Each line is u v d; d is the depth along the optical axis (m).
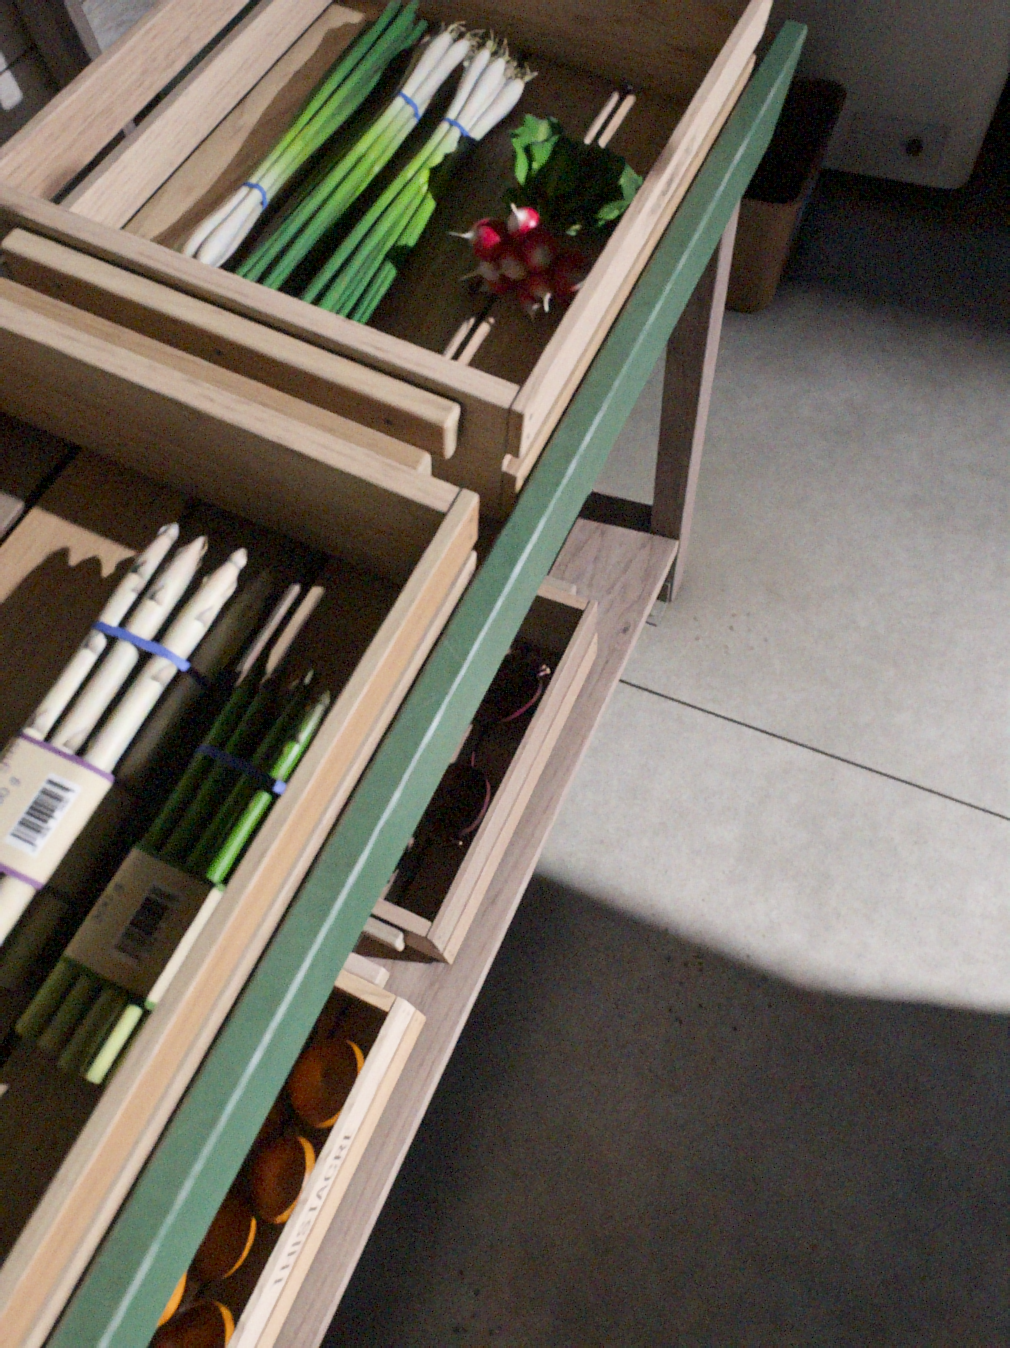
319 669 0.429
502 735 0.977
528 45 0.622
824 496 1.262
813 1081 0.924
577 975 0.995
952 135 1.401
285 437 0.385
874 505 1.247
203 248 0.503
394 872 0.871
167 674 0.383
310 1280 0.767
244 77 0.583
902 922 0.987
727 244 0.746
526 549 0.431
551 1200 0.897
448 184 0.570
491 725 0.993
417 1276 0.879
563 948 1.010
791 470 1.289
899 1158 0.885
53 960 0.371
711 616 1.190
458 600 0.424
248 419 0.388
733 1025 0.956
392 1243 0.894
